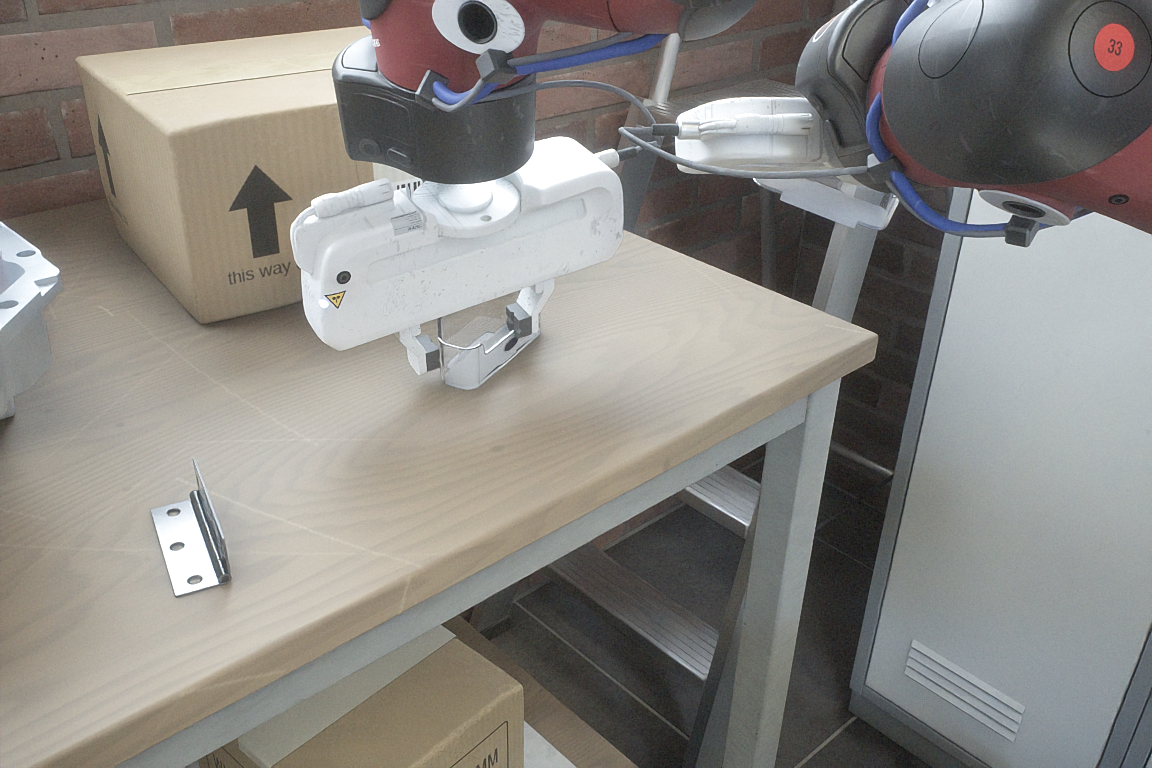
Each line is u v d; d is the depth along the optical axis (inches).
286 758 36.95
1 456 23.43
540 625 64.88
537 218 25.02
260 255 29.11
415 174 22.43
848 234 44.94
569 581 56.76
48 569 20.22
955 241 44.97
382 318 24.14
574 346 28.63
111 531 21.26
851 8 21.09
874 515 75.51
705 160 24.51
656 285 32.19
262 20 41.31
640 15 18.39
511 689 40.07
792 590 33.74
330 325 23.49
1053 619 47.41
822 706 59.83
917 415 49.25
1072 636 46.97
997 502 47.59
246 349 27.99
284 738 37.67
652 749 56.87
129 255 33.06
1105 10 16.46
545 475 23.36
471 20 23.01
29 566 20.28
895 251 68.14
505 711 40.07
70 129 38.01
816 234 72.26
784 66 64.86
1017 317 44.01
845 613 66.55
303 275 23.70
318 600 19.68
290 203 28.95
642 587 56.37
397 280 23.75
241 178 27.90
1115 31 16.44
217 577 20.07
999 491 47.33
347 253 22.62
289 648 18.93
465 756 38.90
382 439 24.43
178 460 23.48
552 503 22.56
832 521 74.76
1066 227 41.29
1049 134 17.01
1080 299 41.80
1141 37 16.61
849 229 44.86
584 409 25.82
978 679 51.58
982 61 17.20
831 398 30.54
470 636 51.51
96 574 20.13
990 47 17.08
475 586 22.97
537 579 67.65
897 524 52.22
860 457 70.13
